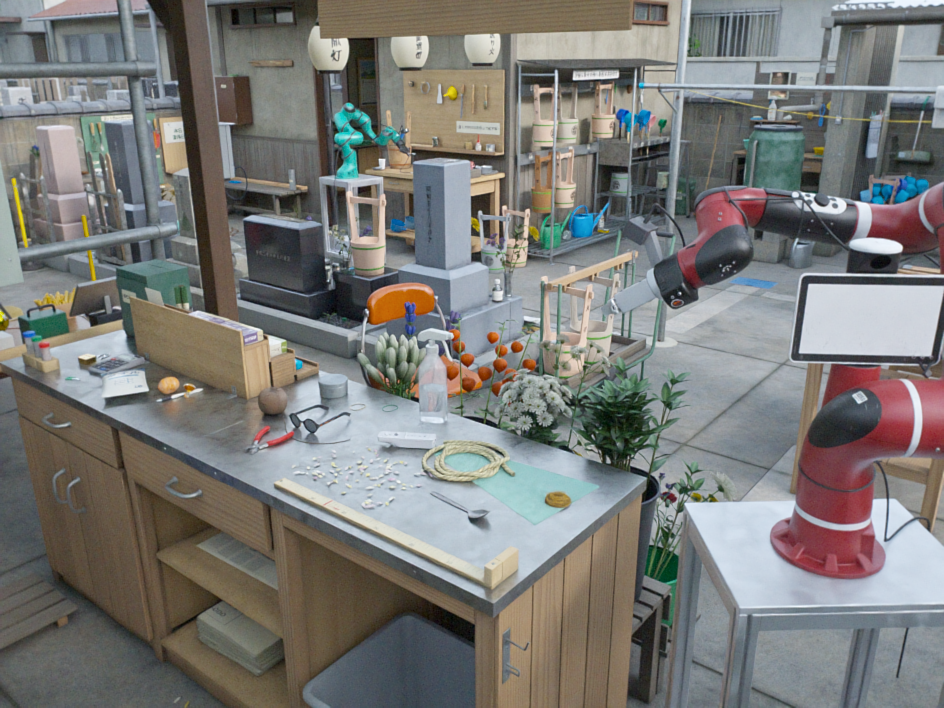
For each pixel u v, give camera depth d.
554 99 7.007
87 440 2.434
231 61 9.457
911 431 1.356
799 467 1.540
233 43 9.349
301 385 2.493
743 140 8.960
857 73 7.141
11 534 3.276
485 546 1.665
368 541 1.685
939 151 8.194
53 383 2.522
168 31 3.338
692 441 4.029
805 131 8.798
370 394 2.423
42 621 2.696
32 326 3.163
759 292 6.565
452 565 1.587
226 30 9.365
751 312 6.053
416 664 2.246
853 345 1.438
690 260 1.535
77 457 2.515
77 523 2.659
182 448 2.094
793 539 1.589
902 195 7.895
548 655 1.724
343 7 2.139
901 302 1.405
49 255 2.761
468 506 1.814
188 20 3.212
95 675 2.521
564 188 7.705
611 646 1.987
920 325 1.415
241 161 9.835
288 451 2.074
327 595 2.109
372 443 2.114
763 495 3.529
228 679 2.375
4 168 7.983
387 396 2.408
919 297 1.399
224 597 2.256
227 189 9.992
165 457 2.150
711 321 5.854
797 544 1.571
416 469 1.979
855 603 1.442
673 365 5.023
